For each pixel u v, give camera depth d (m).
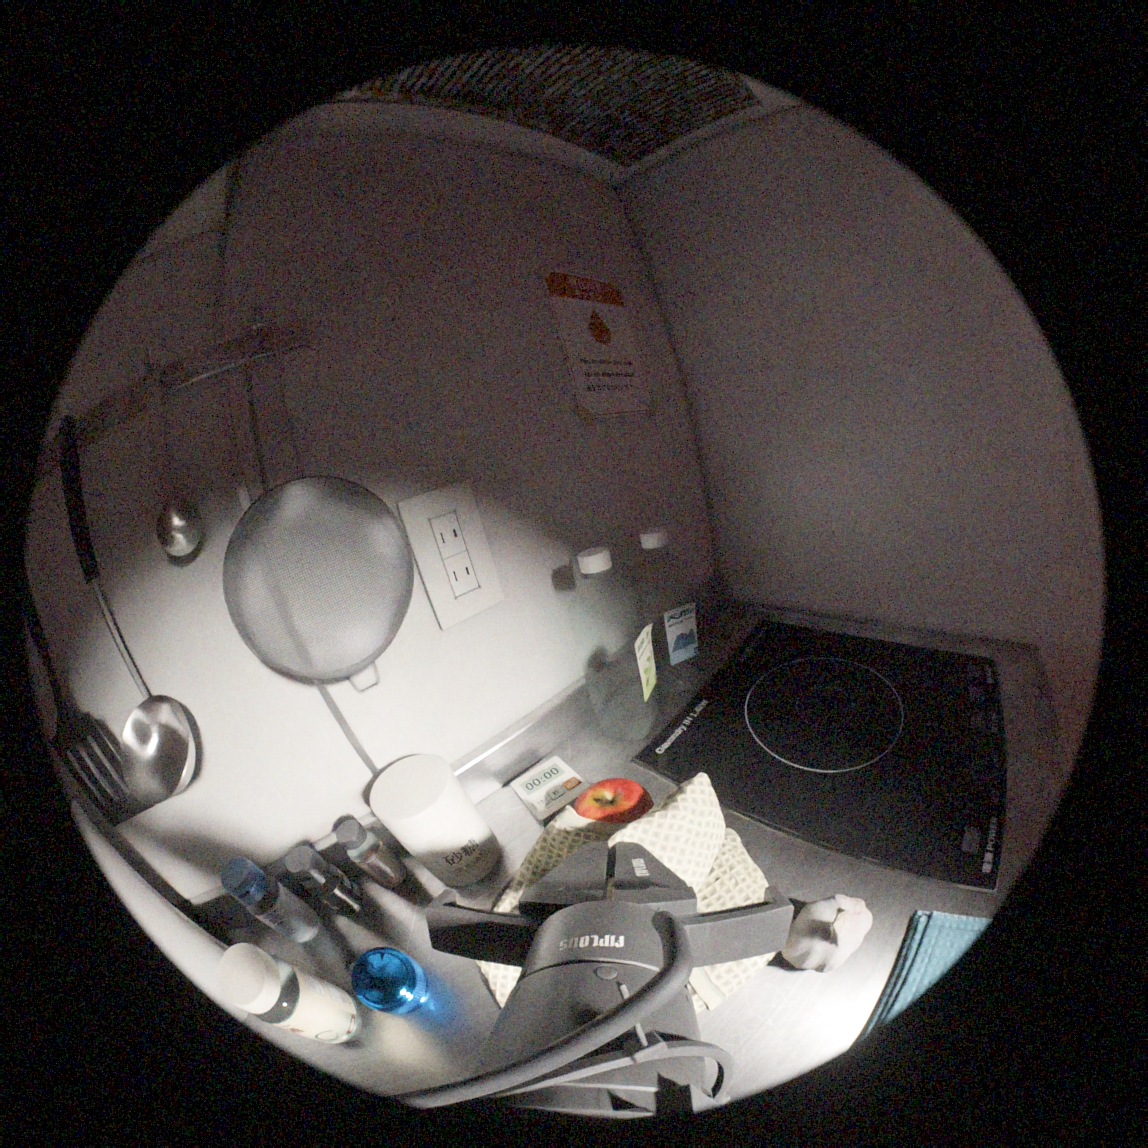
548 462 0.372
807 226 0.240
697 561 0.577
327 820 0.251
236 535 0.183
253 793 0.206
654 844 0.186
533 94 0.142
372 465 0.262
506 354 0.323
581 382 0.386
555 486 0.382
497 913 0.113
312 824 0.240
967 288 0.125
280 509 0.176
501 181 0.266
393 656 0.292
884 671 0.324
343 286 0.208
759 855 0.208
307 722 0.243
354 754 0.271
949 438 0.247
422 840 0.217
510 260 0.303
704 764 0.316
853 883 0.147
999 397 0.163
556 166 0.305
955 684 0.245
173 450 0.151
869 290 0.237
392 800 0.227
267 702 0.221
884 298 0.228
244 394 0.182
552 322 0.351
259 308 0.139
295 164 0.113
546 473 0.373
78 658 0.095
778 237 0.280
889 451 0.324
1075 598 0.123
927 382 0.241
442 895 0.116
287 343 0.190
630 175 0.339
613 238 0.393
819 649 0.413
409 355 0.264
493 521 0.341
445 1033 0.106
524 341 0.333
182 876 0.132
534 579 0.378
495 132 0.206
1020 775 0.107
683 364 0.501
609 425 0.422
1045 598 0.171
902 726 0.246
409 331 0.258
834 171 0.149
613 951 0.068
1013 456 0.175
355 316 0.224
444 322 0.277
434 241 0.246
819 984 0.089
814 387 0.368
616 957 0.065
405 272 0.239
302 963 0.140
